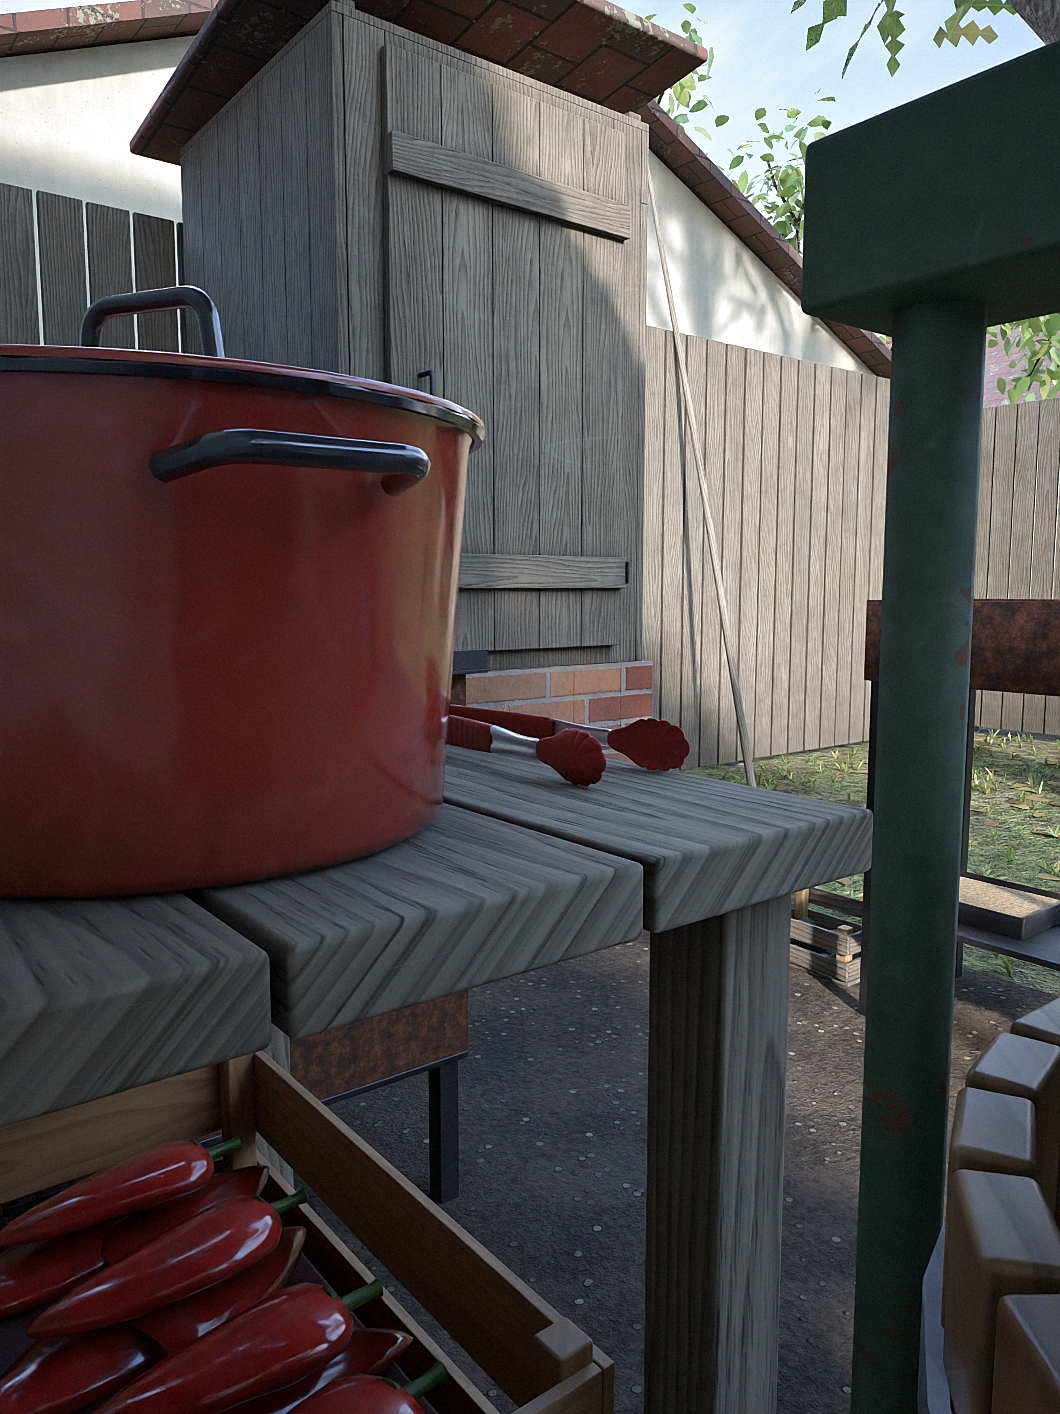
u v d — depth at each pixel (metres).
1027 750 5.095
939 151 0.215
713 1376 0.486
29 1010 0.251
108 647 0.315
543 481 2.476
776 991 0.488
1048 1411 0.126
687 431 4.165
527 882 0.356
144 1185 0.767
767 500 4.519
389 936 0.313
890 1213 0.261
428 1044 1.301
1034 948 1.714
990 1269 0.147
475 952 0.335
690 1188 0.489
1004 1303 0.139
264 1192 0.908
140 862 0.330
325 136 2.122
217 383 0.311
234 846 0.341
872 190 0.228
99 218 2.719
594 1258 1.242
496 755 0.624
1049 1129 0.208
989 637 1.687
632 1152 1.474
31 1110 0.253
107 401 0.302
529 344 2.413
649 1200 0.513
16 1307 0.712
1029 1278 0.146
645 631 4.117
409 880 0.358
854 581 4.985
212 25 2.305
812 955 2.142
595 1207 1.344
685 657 4.277
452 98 2.226
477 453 2.349
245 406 0.317
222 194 2.565
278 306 2.355
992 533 5.535
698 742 4.374
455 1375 0.668
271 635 0.335
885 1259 0.263
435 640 0.404
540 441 2.459
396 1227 0.714
